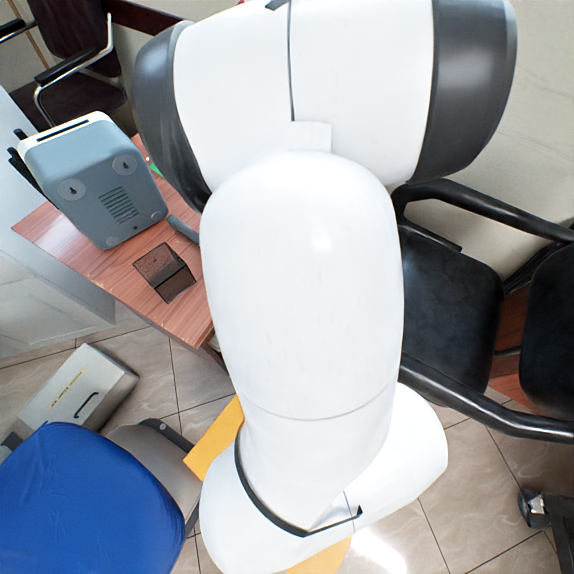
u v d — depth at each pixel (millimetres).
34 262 868
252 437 187
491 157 911
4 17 1452
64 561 556
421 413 272
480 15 113
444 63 116
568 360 555
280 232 95
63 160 477
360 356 118
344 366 117
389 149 142
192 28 147
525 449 1138
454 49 115
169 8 1077
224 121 138
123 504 612
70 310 1066
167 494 650
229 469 237
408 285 869
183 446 1080
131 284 605
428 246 946
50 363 1212
